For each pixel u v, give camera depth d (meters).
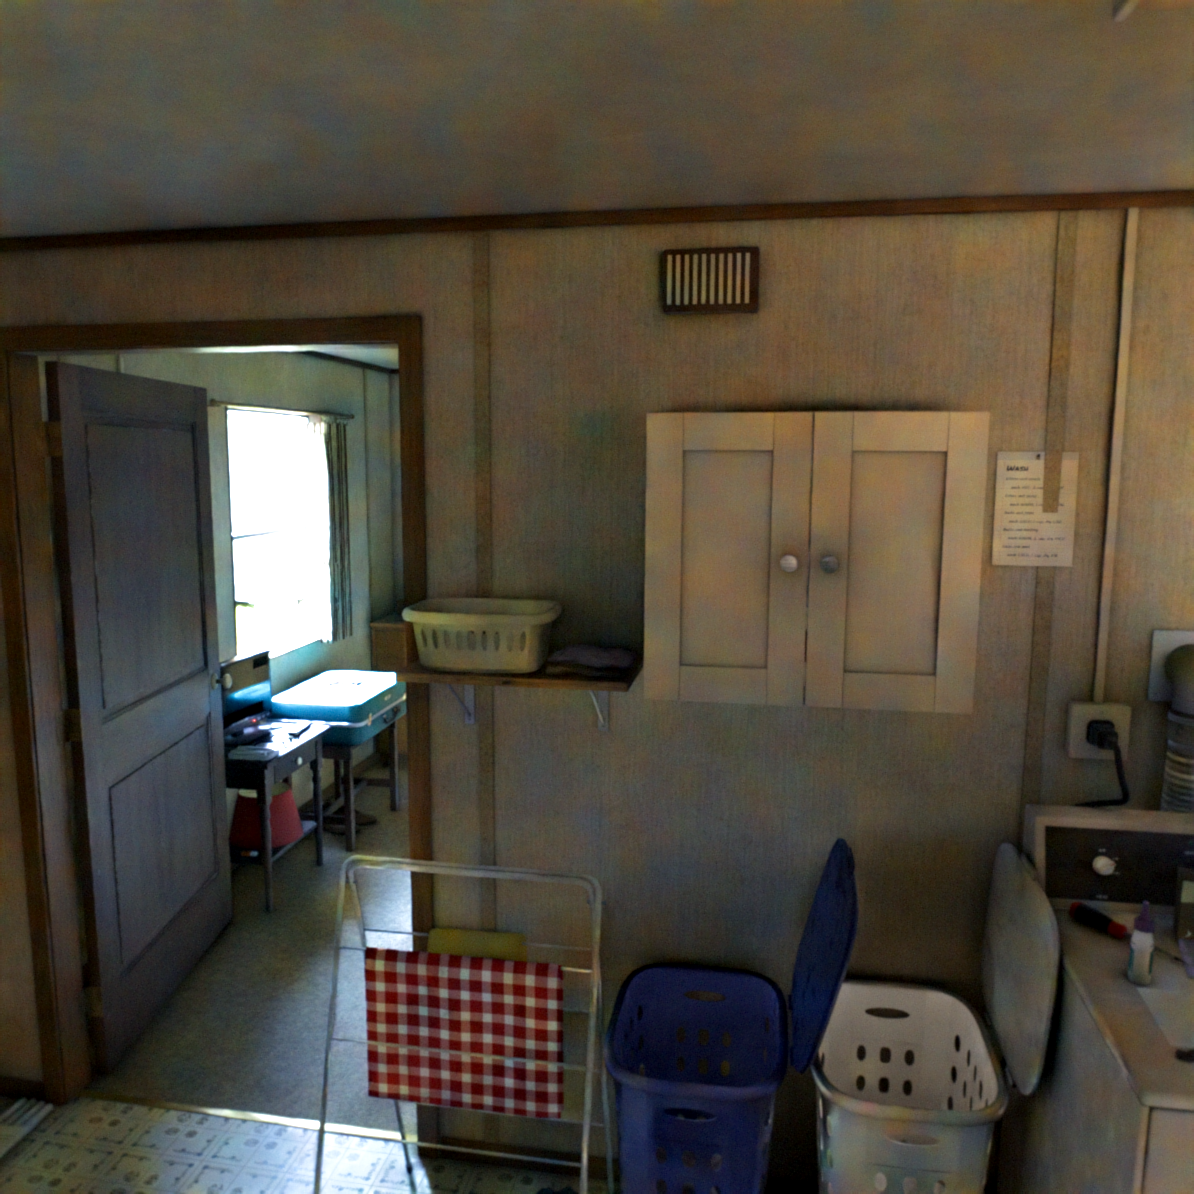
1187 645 2.021
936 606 1.834
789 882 2.256
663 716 2.256
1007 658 2.106
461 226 2.169
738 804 2.252
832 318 2.076
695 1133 1.883
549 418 2.210
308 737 4.106
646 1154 1.915
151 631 3.108
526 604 2.256
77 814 2.710
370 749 5.750
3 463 2.455
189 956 3.392
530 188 1.944
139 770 3.027
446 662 2.093
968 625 1.821
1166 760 2.018
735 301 2.062
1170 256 1.947
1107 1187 1.451
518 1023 1.965
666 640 1.924
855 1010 2.235
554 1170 2.454
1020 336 2.016
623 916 2.338
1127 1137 1.381
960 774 2.156
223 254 2.293
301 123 1.565
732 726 2.231
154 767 3.131
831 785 2.209
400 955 1.998
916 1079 2.222
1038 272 1.994
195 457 3.444
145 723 3.058
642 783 2.286
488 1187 2.408
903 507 1.821
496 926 2.400
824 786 2.212
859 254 2.049
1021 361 2.022
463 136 1.629
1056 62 1.307
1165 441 1.994
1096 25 1.193
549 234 2.155
